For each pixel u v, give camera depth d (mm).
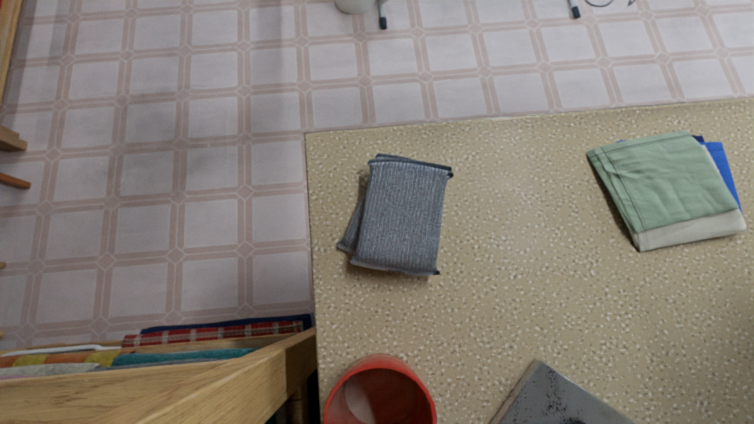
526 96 1496
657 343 398
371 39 1582
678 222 422
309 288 1291
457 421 379
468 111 1480
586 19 1599
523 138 468
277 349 487
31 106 1508
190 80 1535
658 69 1525
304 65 1549
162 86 1528
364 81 1524
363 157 463
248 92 1516
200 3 1647
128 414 216
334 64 1549
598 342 399
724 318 405
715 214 423
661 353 395
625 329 403
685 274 418
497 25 1596
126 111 1497
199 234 1350
